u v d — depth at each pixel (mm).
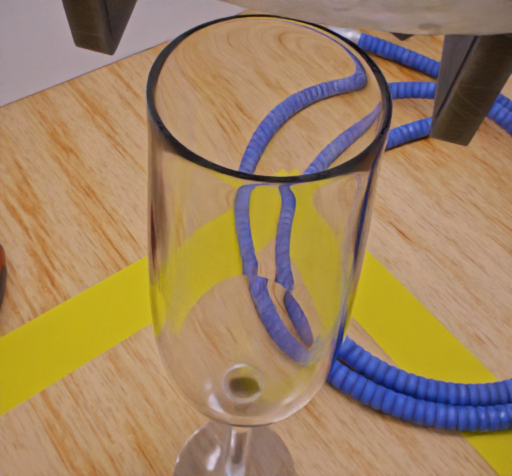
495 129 468
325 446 312
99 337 339
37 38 427
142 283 362
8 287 354
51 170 410
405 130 441
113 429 310
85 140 429
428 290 374
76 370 327
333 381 325
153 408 318
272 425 317
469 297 374
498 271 387
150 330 344
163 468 300
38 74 445
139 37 482
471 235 403
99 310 349
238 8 530
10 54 422
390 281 376
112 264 369
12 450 300
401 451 314
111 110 449
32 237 376
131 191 404
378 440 316
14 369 324
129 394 321
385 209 411
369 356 331
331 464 307
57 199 395
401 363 343
